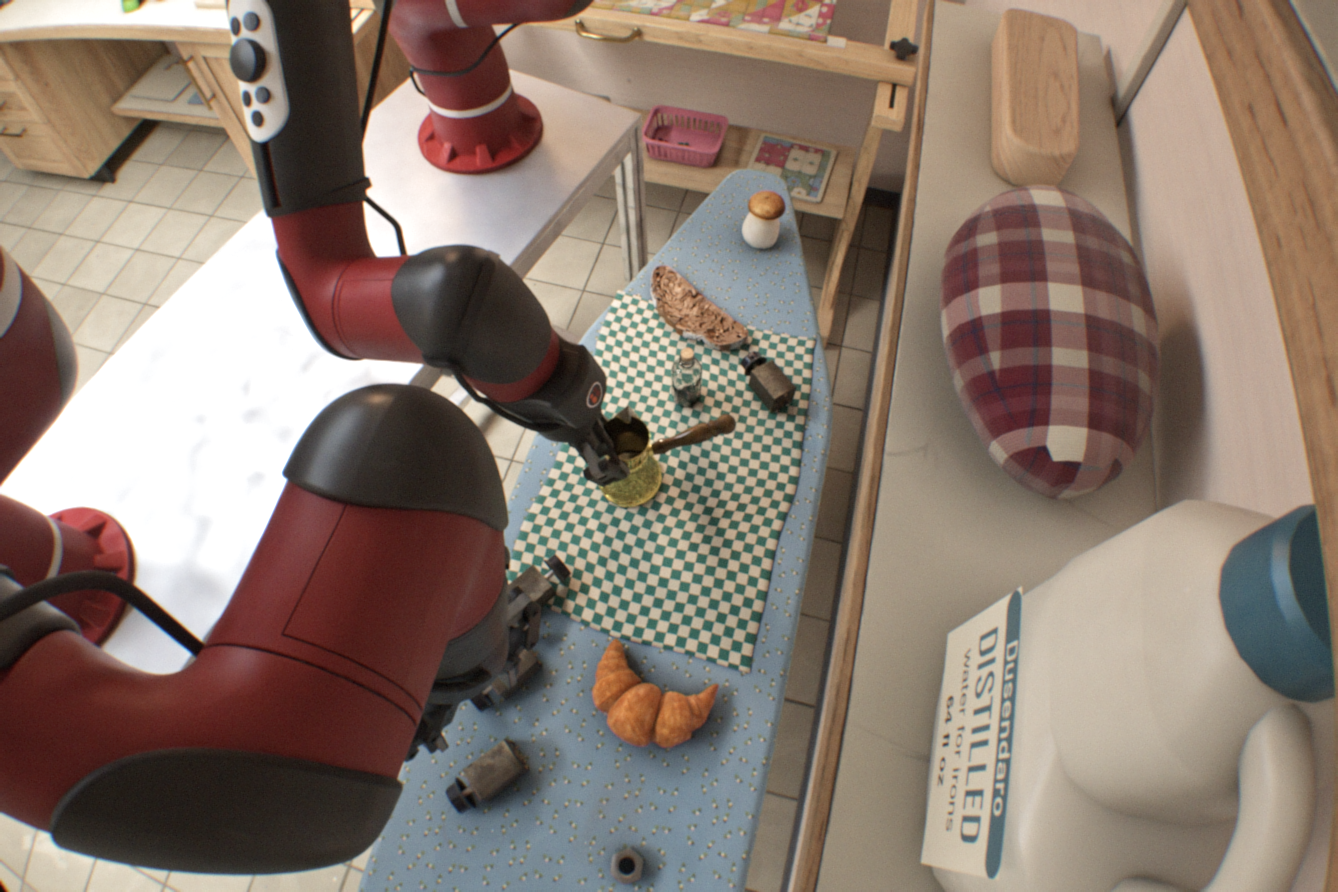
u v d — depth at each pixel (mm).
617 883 657
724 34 1395
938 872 313
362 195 554
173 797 185
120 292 2180
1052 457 371
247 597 237
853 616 390
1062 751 235
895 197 2301
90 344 2076
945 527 416
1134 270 418
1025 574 401
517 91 1196
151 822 183
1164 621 201
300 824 204
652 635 775
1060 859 227
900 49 1327
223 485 831
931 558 407
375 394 287
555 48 2151
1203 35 126
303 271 530
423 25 851
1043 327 390
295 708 213
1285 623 164
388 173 1097
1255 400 363
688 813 689
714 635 775
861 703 368
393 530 260
